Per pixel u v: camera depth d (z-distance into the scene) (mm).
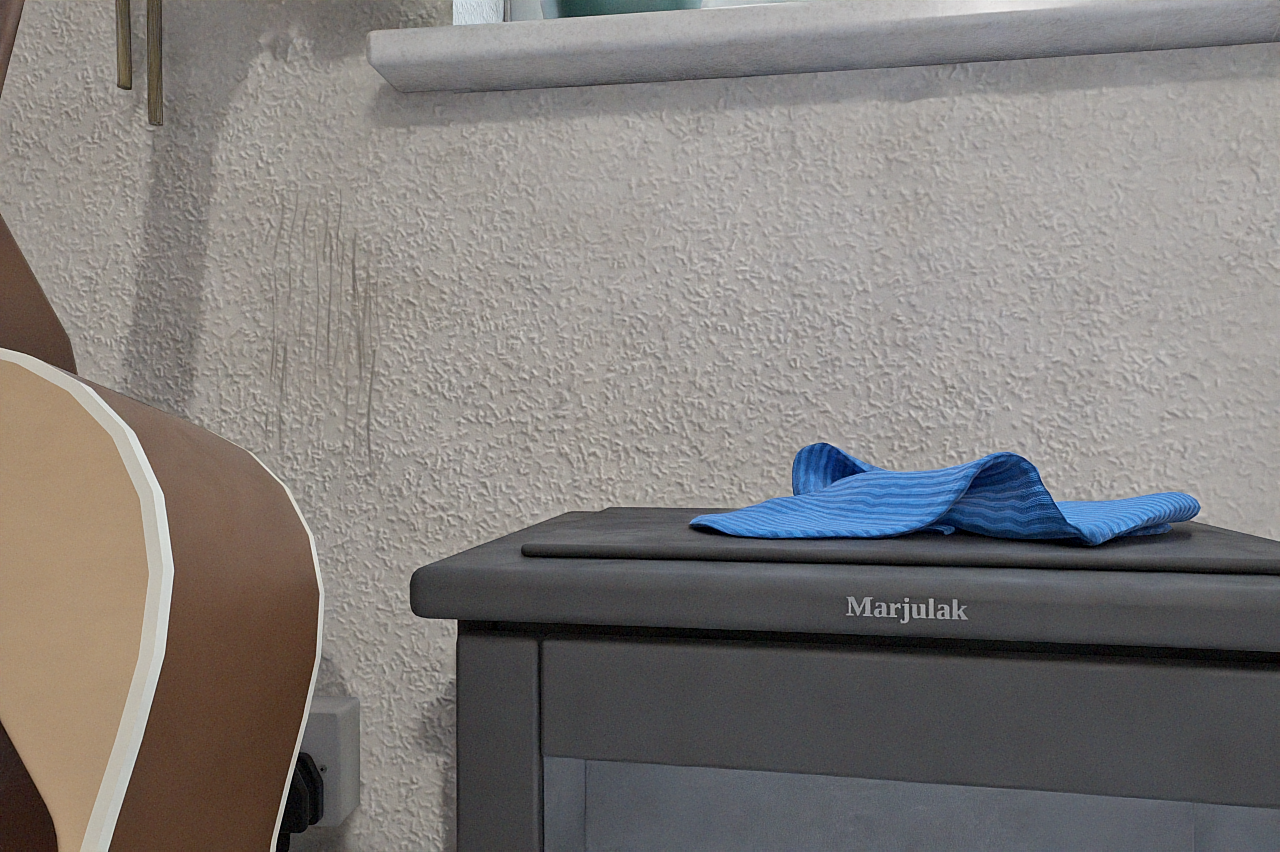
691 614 328
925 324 606
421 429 654
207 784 288
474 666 348
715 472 625
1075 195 594
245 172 673
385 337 658
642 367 632
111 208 688
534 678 343
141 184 684
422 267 654
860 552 350
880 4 552
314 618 348
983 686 312
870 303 611
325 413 664
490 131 648
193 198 679
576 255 639
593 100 637
